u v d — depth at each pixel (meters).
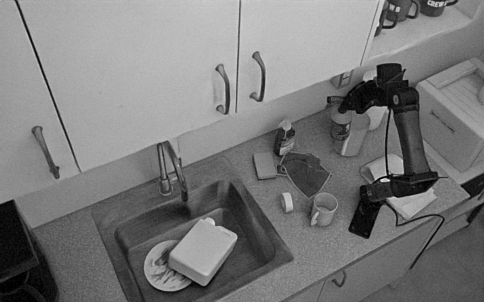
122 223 1.678
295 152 1.899
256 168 1.811
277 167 1.839
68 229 1.648
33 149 0.961
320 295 1.868
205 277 1.626
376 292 2.493
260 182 1.802
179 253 1.669
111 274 1.550
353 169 1.857
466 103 2.084
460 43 2.267
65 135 1.005
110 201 1.726
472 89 2.143
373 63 2.007
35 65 0.832
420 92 2.114
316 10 1.094
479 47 2.395
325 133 1.971
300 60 1.193
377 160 1.828
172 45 0.954
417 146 1.320
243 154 1.885
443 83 2.110
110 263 1.574
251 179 1.810
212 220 1.838
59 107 0.921
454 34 2.179
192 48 0.986
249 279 1.553
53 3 0.770
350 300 2.196
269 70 1.160
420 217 1.720
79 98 0.930
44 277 1.494
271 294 1.526
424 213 1.740
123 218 1.680
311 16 1.100
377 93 1.432
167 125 1.113
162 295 1.685
